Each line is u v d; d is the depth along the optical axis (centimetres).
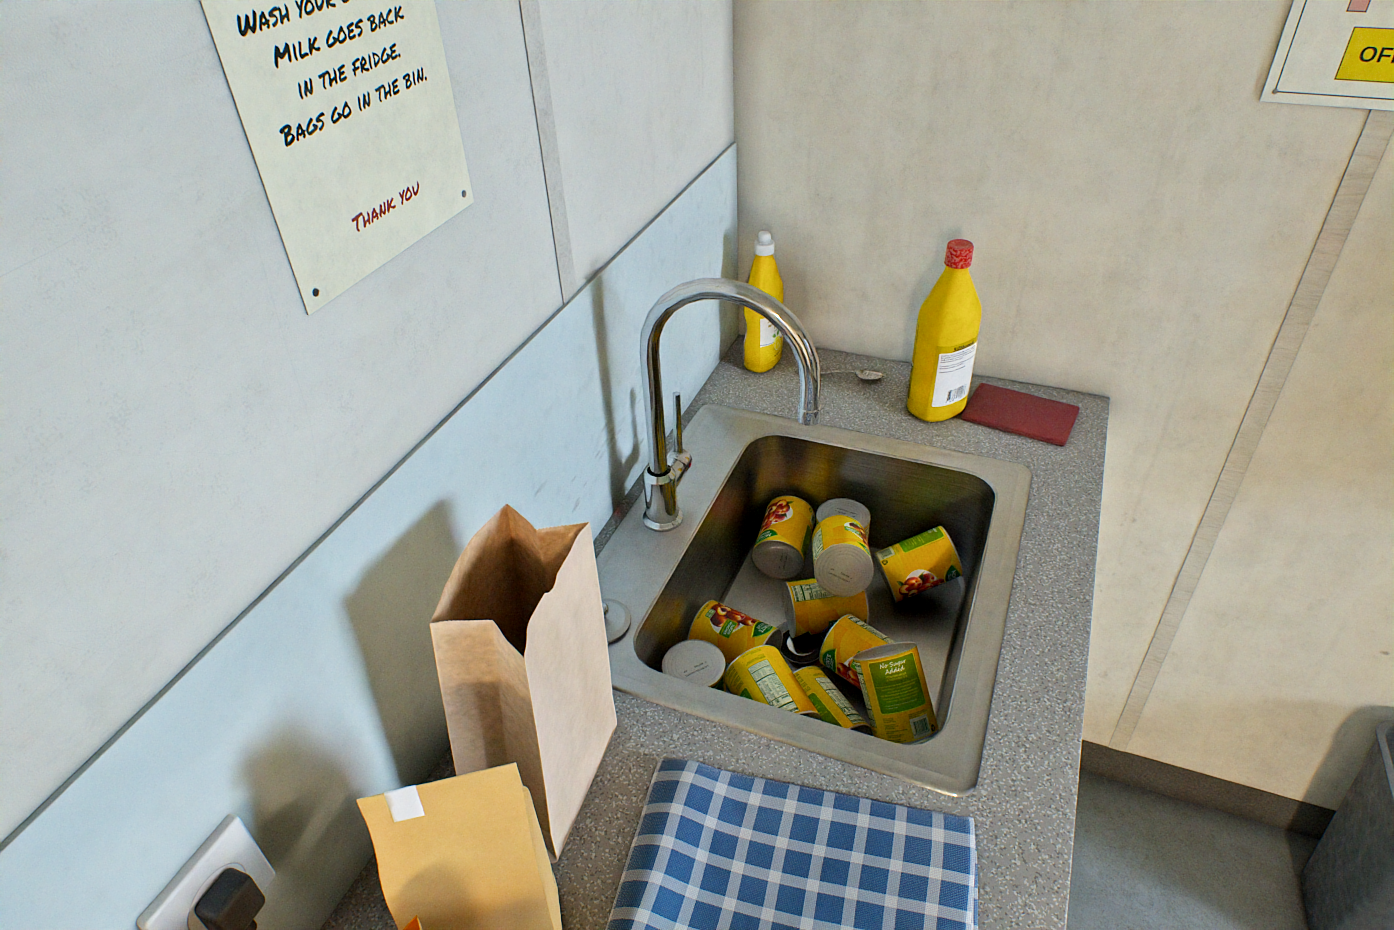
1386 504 131.6
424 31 68.4
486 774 62.1
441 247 75.9
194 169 53.0
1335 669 151.4
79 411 49.5
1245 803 176.9
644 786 88.5
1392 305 115.9
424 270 74.5
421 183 71.6
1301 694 157.0
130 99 48.6
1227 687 162.1
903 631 124.7
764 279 136.7
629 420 119.1
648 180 110.9
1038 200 124.6
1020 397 136.4
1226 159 113.2
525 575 83.9
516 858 64.3
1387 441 126.2
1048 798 86.0
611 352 109.7
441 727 90.6
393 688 81.5
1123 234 123.0
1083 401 136.6
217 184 54.6
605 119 97.7
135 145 49.4
